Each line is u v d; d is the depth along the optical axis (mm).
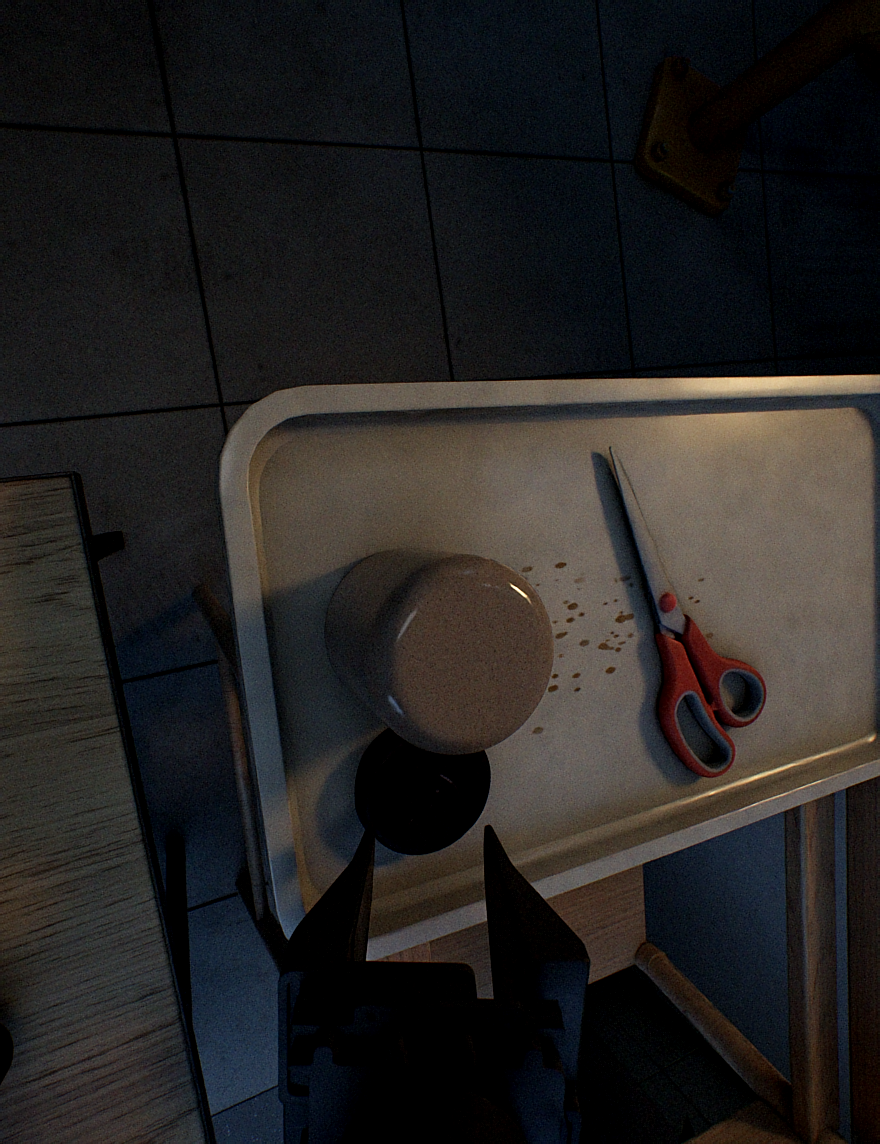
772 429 398
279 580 292
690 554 381
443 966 197
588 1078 1050
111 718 311
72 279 904
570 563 350
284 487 290
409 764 305
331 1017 185
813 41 991
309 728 303
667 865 1047
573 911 651
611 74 1203
